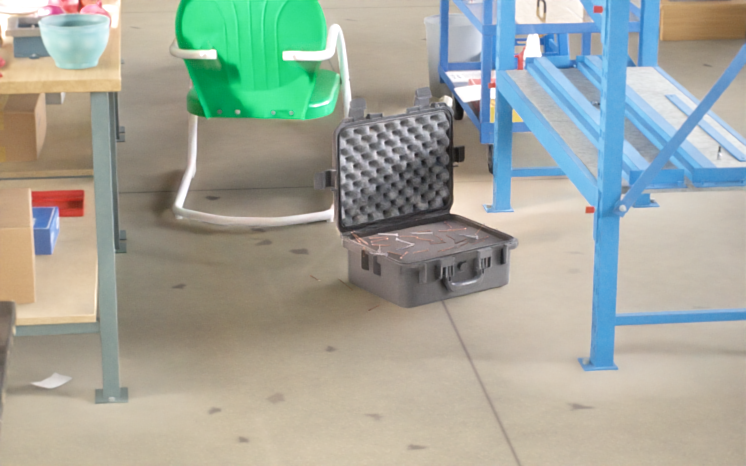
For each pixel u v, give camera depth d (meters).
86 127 6.205
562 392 4.674
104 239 4.492
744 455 4.330
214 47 5.839
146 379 4.740
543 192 6.293
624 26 4.554
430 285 5.251
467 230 5.503
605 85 4.607
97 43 4.393
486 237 5.436
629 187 4.746
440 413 4.547
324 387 4.696
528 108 5.500
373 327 5.093
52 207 5.130
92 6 4.770
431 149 5.554
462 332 5.061
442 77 7.107
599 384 4.724
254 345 4.964
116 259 5.619
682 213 6.080
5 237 4.556
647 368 4.826
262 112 5.966
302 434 4.427
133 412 4.543
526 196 6.249
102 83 4.336
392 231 5.490
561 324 5.122
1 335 2.651
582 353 4.920
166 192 6.272
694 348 4.960
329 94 6.059
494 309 5.230
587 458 4.309
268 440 4.394
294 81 5.902
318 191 6.291
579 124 5.264
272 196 6.234
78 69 4.421
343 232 5.409
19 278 4.593
